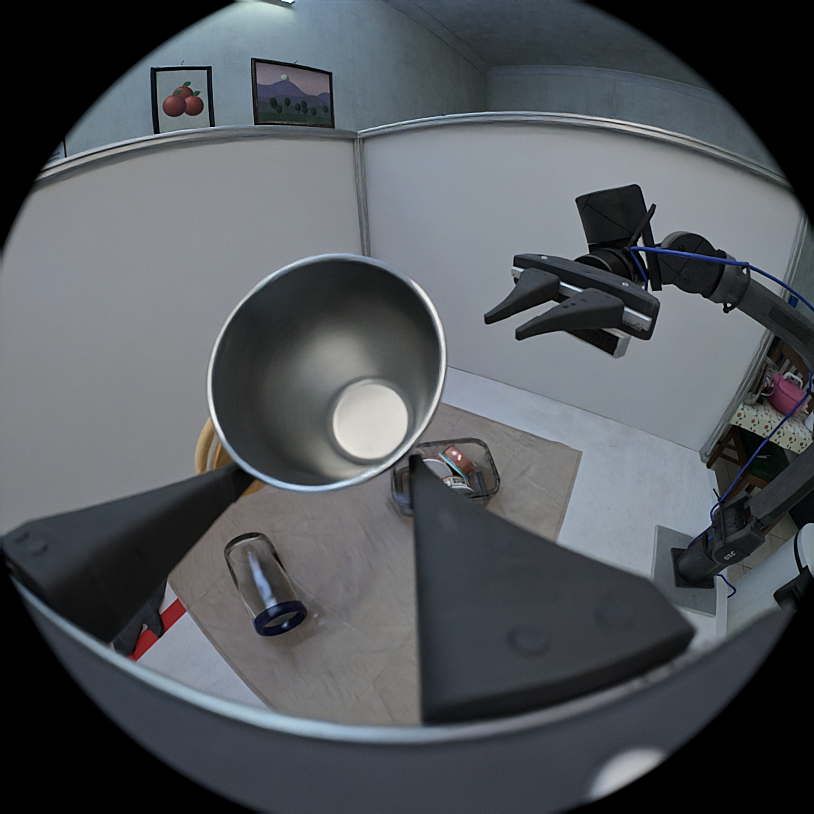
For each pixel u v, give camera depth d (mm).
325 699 278
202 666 285
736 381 449
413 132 566
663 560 386
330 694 285
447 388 838
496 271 683
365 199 741
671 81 1098
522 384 818
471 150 534
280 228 588
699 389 521
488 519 57
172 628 322
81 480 347
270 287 103
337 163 630
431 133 549
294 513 531
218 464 128
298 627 363
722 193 293
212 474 83
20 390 222
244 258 546
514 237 611
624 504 505
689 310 461
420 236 736
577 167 444
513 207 571
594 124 358
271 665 309
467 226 655
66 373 298
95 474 375
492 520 57
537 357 748
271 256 600
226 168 418
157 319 430
